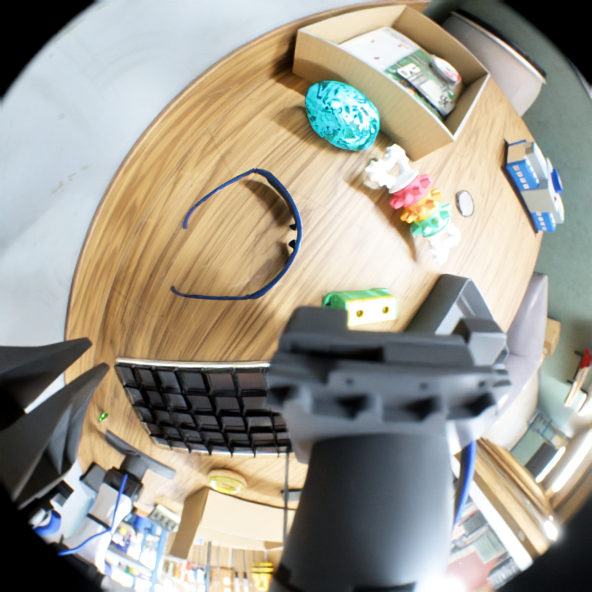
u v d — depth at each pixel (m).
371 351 0.059
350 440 0.052
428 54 0.163
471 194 0.241
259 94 0.185
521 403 2.088
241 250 0.229
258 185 0.215
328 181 0.222
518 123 0.208
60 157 0.051
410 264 0.254
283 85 0.184
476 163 0.230
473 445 0.051
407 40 0.139
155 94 0.090
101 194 0.120
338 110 0.150
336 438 0.056
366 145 0.190
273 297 0.244
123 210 0.161
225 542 0.266
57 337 0.129
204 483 0.321
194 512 0.260
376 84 0.139
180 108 0.125
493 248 0.267
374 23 0.118
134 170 0.138
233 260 0.230
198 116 0.157
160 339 0.240
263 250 0.232
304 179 0.219
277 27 0.095
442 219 0.192
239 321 0.246
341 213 0.231
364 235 0.240
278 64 0.163
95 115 0.056
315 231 0.233
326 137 0.194
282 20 0.085
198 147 0.194
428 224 0.200
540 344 0.598
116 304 0.222
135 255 0.213
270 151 0.207
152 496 0.345
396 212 0.237
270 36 0.102
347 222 0.234
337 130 0.174
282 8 0.065
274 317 0.249
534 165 0.168
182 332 0.241
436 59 0.143
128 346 0.236
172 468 0.300
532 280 0.569
